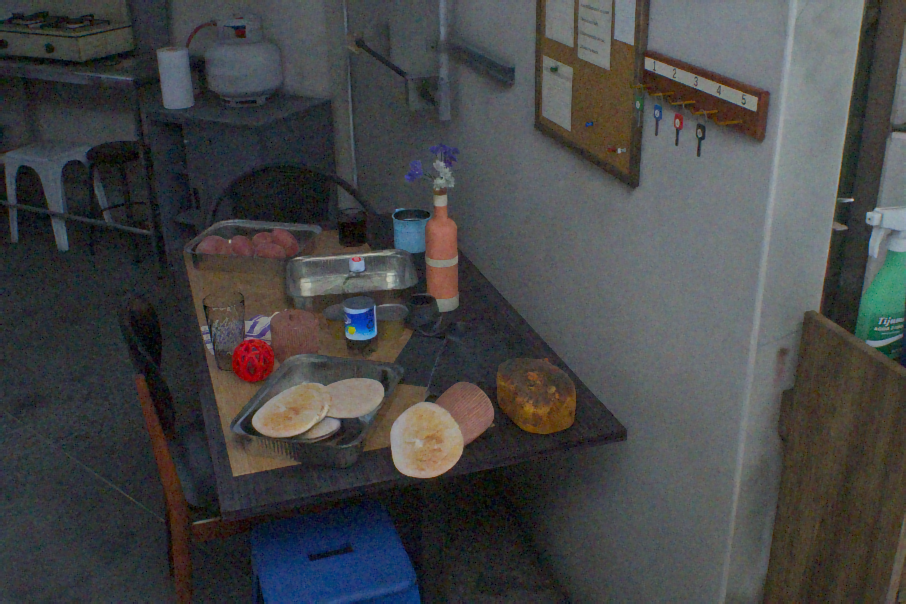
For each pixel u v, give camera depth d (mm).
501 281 2611
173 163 4224
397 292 2370
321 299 2347
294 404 1822
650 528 1969
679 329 1741
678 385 1774
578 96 1970
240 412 1845
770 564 1693
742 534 1688
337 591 1879
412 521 2800
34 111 5122
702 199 1606
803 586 1607
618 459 2068
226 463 1800
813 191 1450
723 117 1489
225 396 2016
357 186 4191
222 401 1998
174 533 2133
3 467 3085
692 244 1657
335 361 2036
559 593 2517
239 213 3341
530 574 2585
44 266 4600
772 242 1463
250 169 3330
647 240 1806
